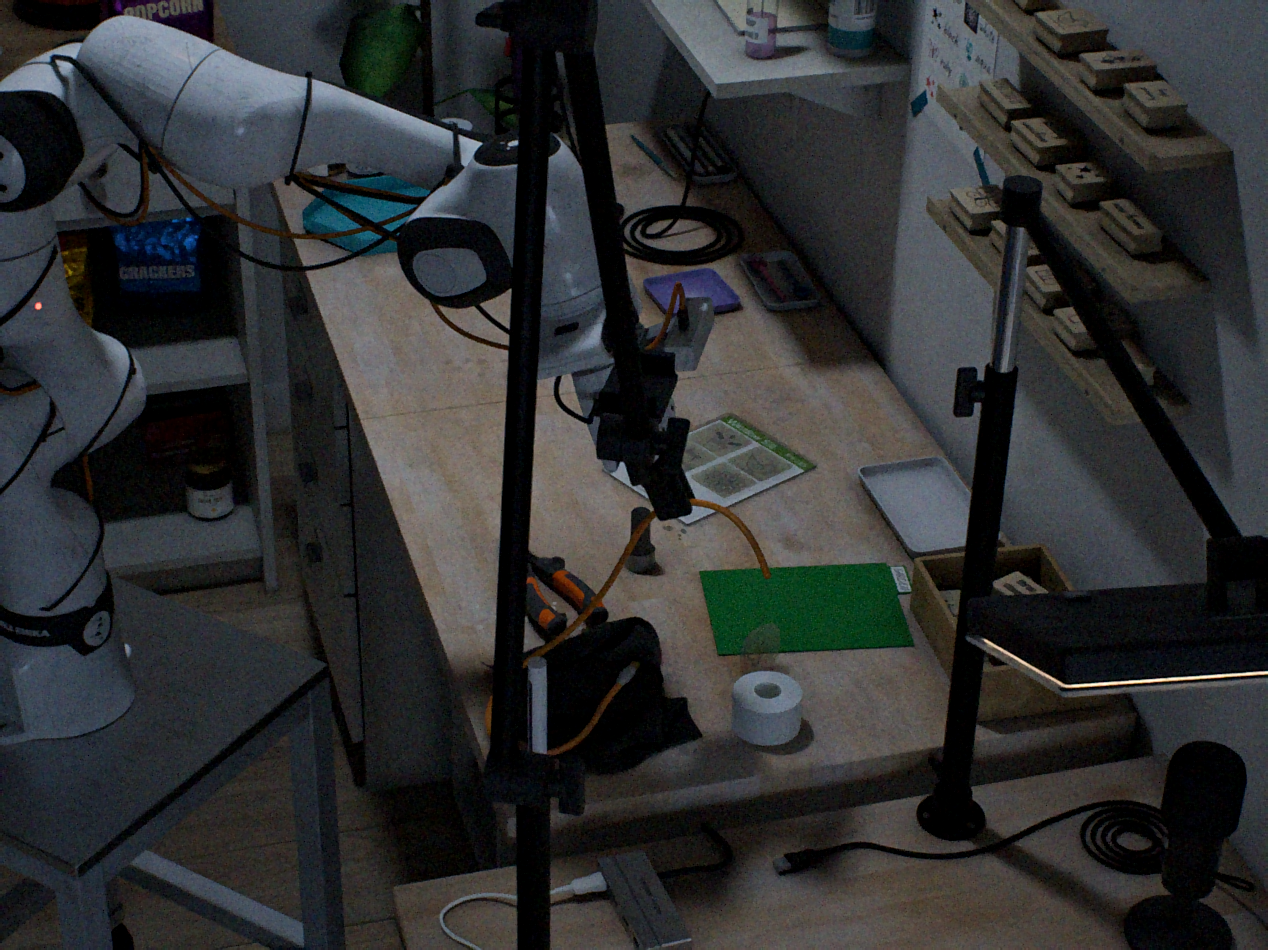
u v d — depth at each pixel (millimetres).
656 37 3582
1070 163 2233
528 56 1346
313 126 2091
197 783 2436
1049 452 2416
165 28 2081
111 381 2344
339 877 2732
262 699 2523
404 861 3216
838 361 2829
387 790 3338
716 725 2250
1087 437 2325
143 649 2592
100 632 2440
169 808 2406
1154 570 2224
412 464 2622
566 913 2047
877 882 2087
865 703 2282
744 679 2246
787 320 2910
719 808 2201
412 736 3301
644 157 3289
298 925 2812
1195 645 1332
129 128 2047
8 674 2436
